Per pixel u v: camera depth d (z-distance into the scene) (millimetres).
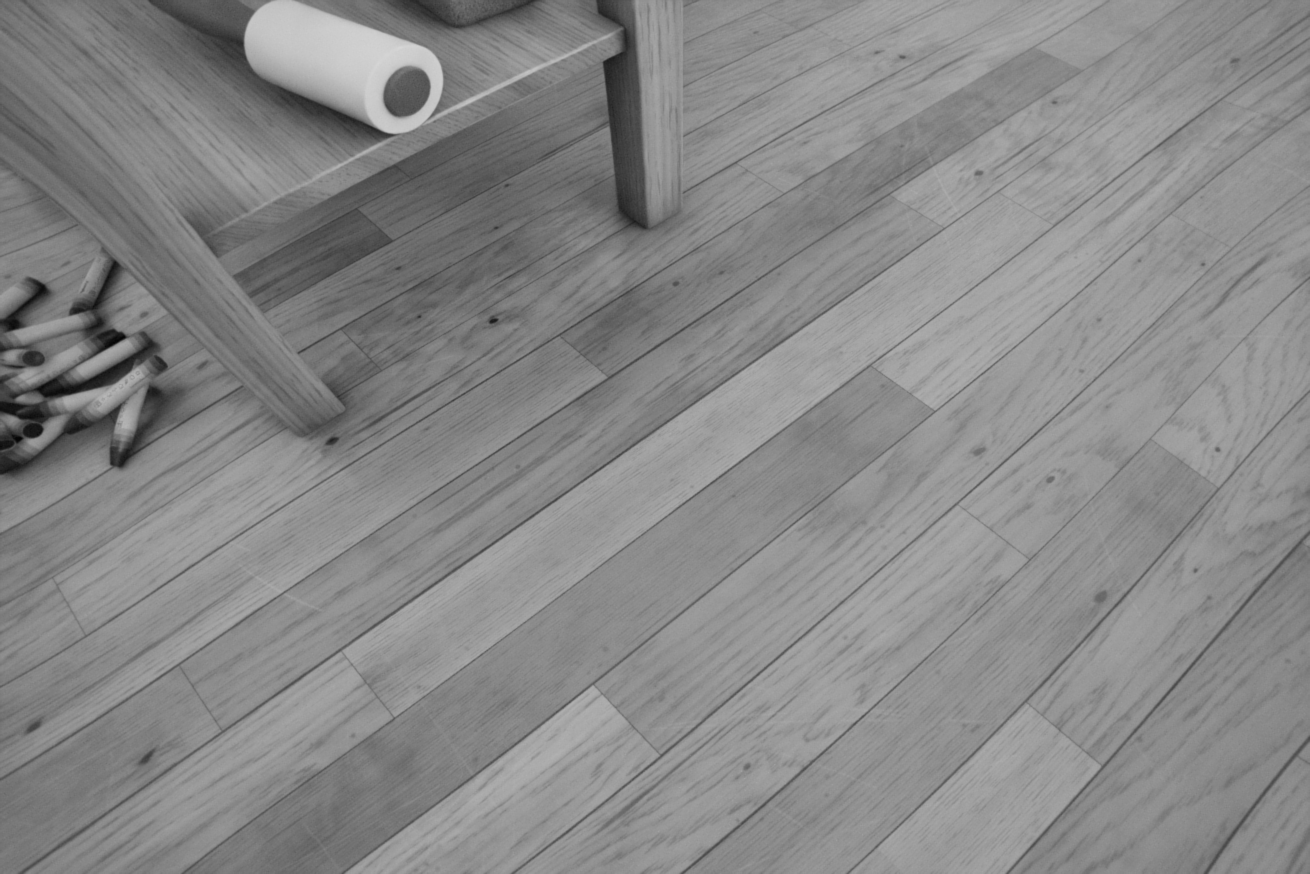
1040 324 556
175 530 490
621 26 450
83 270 613
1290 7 739
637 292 581
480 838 395
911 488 492
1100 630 442
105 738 424
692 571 468
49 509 500
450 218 626
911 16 761
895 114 678
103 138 295
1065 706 421
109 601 466
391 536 485
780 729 421
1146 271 580
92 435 529
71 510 499
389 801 405
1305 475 488
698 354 550
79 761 418
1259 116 670
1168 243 595
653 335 560
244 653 448
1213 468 493
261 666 444
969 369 538
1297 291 567
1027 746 411
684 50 734
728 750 416
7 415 516
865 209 618
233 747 420
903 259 590
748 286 581
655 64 476
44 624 459
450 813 402
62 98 279
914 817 395
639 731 422
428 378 546
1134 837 386
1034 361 540
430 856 391
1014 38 741
